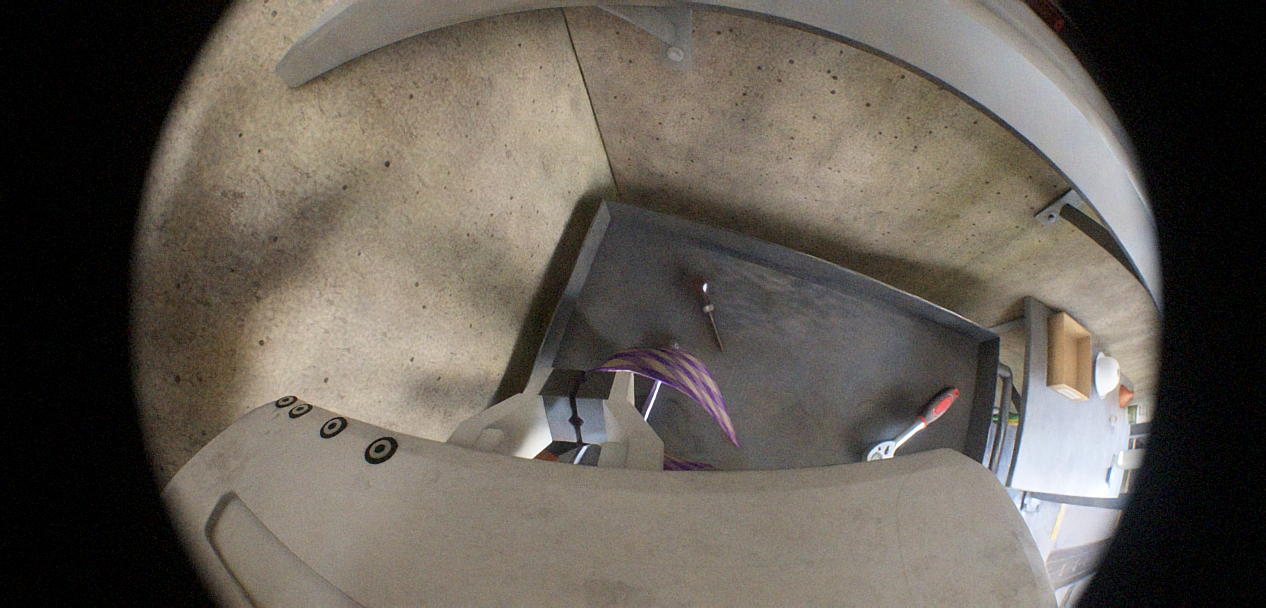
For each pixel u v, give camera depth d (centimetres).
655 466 6.4
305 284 15.9
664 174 58.5
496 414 7.9
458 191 28.8
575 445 44.5
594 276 55.5
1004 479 93.3
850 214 48.3
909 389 44.8
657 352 26.9
